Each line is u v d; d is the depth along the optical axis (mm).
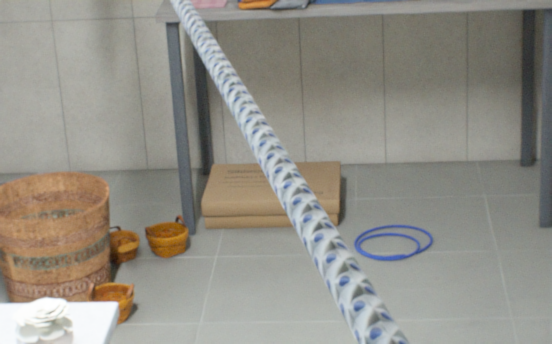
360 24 4694
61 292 3840
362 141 4865
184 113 4214
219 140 4903
